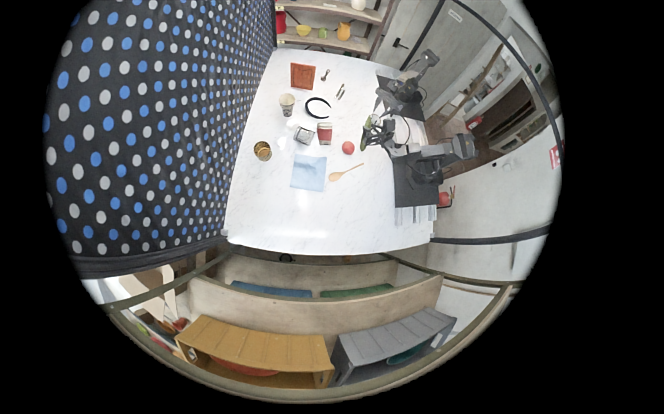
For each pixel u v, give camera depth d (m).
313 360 0.136
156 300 0.222
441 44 0.859
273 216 0.675
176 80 0.286
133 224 0.161
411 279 1.084
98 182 0.093
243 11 0.504
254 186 0.727
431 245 1.203
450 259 0.831
